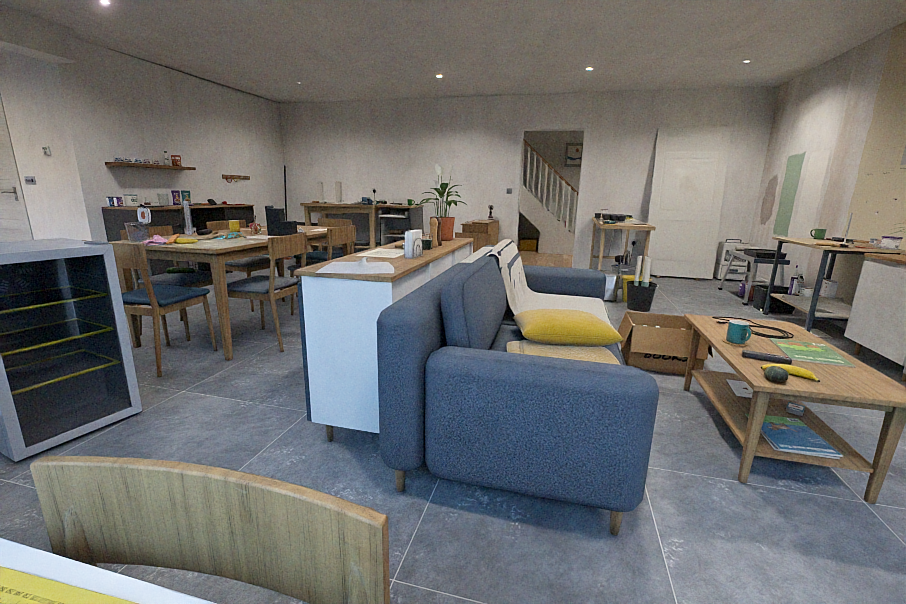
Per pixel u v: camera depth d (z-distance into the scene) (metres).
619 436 1.274
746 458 1.686
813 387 1.554
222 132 6.083
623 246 6.370
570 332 1.788
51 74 4.134
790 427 1.847
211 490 0.480
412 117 6.706
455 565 1.312
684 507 1.576
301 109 7.140
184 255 2.718
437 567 1.303
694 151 5.777
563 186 7.882
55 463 0.492
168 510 0.499
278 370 2.692
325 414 1.848
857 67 3.954
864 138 3.778
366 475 1.717
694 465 1.823
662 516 1.529
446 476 1.473
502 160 6.516
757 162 5.693
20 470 1.706
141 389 2.404
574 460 1.330
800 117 4.873
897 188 3.352
